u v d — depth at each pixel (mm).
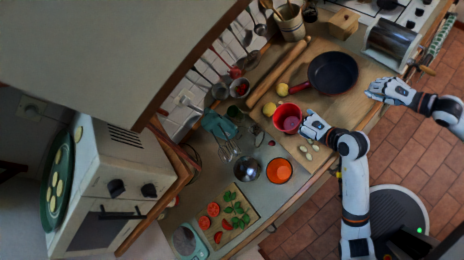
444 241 265
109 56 278
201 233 834
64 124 575
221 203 807
